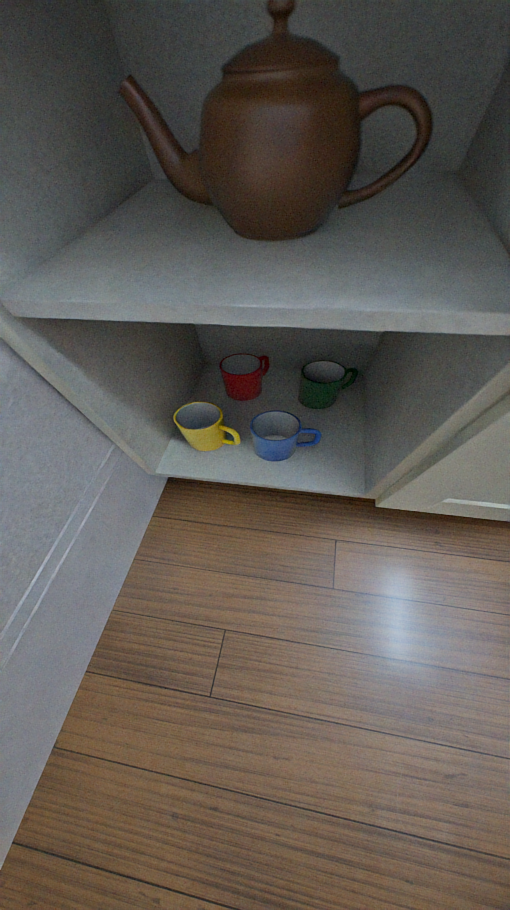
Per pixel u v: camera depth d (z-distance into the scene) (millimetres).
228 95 186
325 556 562
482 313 184
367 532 583
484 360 234
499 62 278
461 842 360
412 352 397
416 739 413
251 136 192
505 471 320
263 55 175
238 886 350
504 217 240
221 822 380
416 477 369
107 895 352
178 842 372
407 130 326
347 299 201
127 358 410
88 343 332
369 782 393
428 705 433
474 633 480
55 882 359
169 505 640
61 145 260
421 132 207
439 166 349
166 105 334
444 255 229
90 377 345
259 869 357
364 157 351
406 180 338
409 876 348
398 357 454
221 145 202
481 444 276
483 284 202
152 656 485
